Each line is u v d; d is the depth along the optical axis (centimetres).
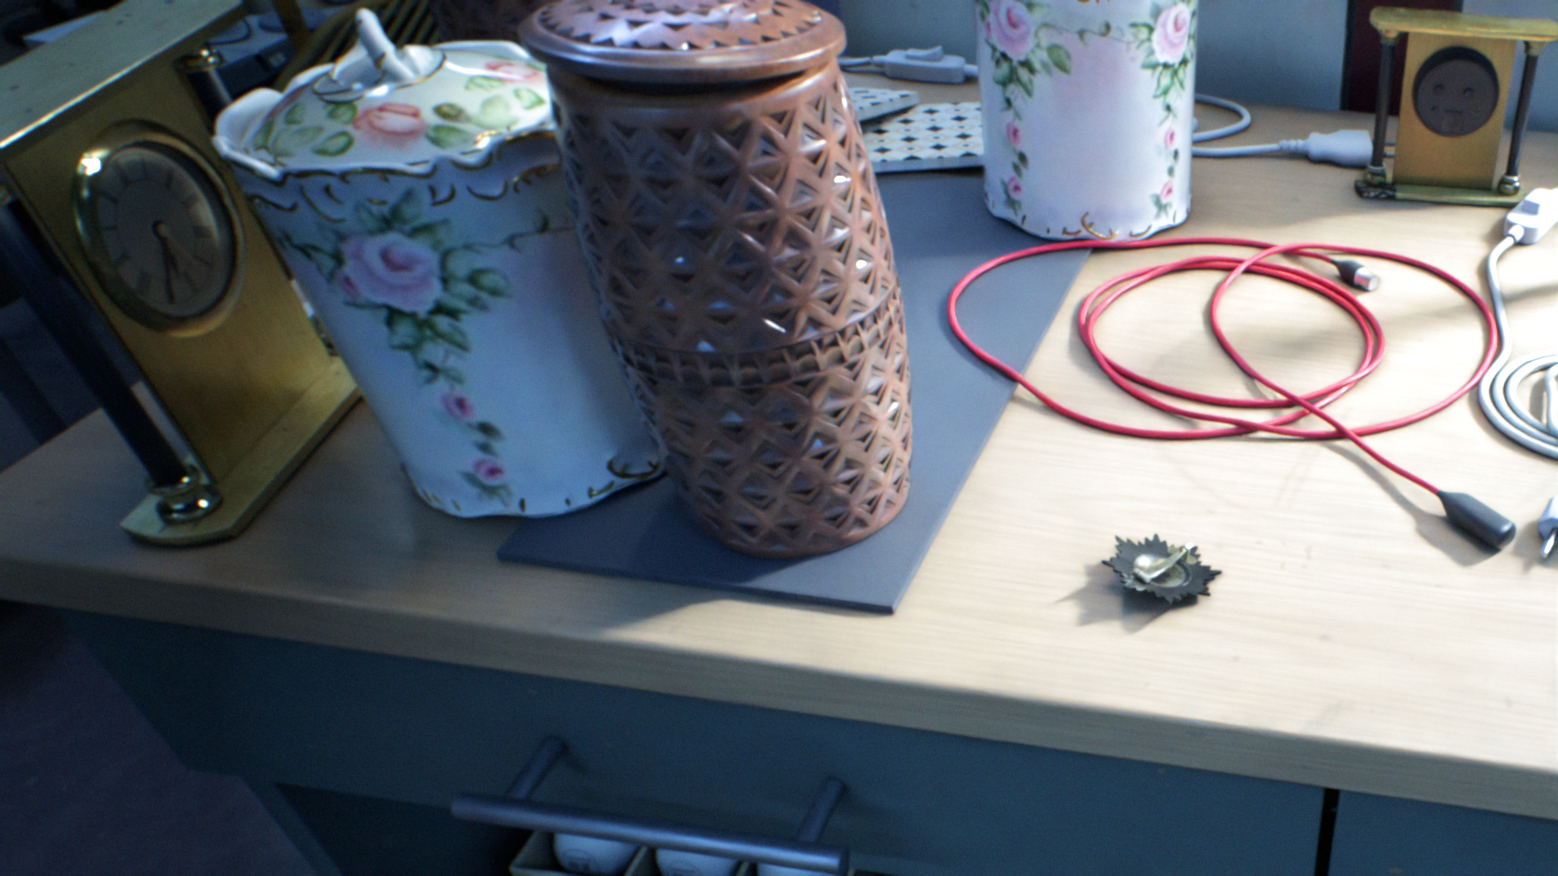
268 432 54.4
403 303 45.1
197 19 48.6
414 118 43.5
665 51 37.6
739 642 47.7
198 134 50.5
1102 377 62.5
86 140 45.5
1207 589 50.9
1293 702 47.0
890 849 57.7
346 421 56.5
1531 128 93.6
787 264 42.3
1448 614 51.0
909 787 54.3
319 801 68.0
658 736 54.4
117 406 46.8
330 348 58.5
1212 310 67.2
